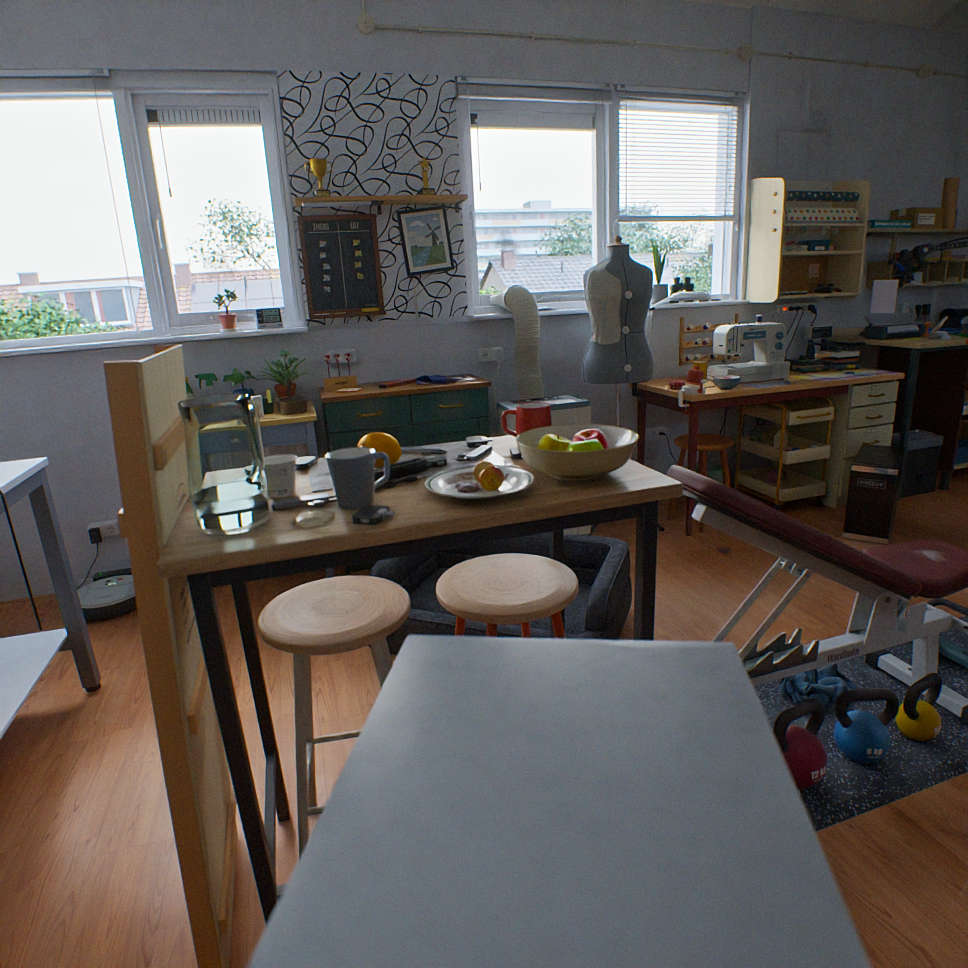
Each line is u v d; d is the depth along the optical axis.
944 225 3.739
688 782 0.500
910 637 1.788
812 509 3.528
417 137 2.916
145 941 1.280
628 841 0.449
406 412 2.867
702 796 0.485
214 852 1.182
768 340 3.274
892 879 1.326
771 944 0.369
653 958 0.366
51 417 2.752
